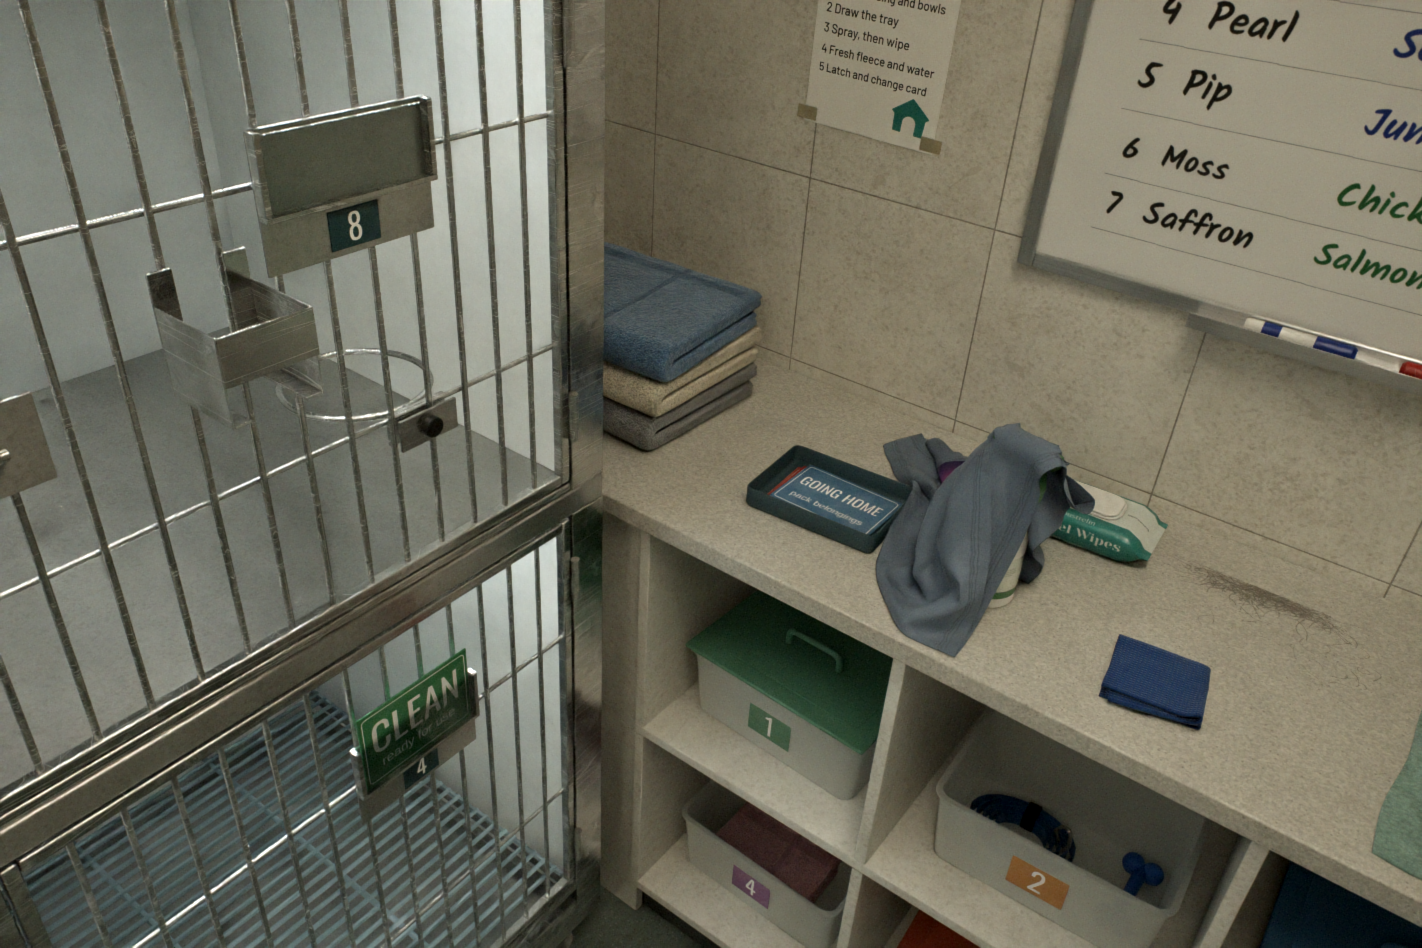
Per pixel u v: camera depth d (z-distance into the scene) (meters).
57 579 1.114
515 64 1.004
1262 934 1.417
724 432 1.615
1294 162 1.230
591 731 1.564
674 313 1.544
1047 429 1.564
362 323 1.460
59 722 0.956
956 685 1.222
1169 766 1.111
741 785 1.567
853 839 1.500
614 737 1.742
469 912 1.634
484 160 1.013
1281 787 1.097
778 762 1.608
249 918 1.605
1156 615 1.316
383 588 1.105
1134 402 1.469
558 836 1.714
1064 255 1.432
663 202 1.821
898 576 1.337
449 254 1.291
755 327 1.650
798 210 1.666
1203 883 1.477
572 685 1.482
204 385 0.798
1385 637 1.309
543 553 1.425
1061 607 1.317
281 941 1.669
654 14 1.679
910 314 1.622
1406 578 1.352
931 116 1.475
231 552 1.169
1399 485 1.314
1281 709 1.192
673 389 1.514
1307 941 1.256
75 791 0.899
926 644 1.242
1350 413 1.313
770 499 1.427
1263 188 1.260
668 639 1.606
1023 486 1.214
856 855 1.465
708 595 1.660
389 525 1.227
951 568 1.243
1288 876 1.334
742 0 1.578
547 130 1.070
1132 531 1.386
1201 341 1.384
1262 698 1.205
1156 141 1.308
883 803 1.422
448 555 1.171
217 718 0.992
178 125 1.450
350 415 0.991
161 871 1.759
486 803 1.818
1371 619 1.337
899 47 1.463
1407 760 1.133
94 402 1.409
